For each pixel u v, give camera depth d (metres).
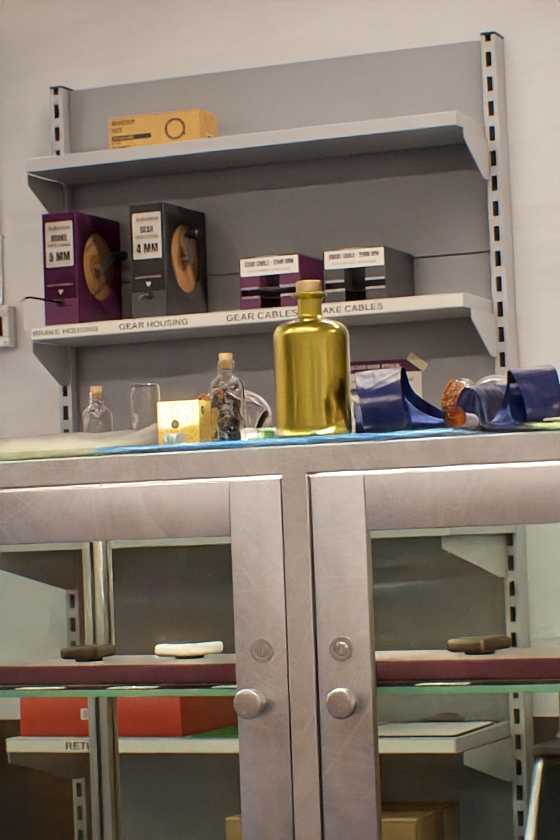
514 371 2.376
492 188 4.490
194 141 4.523
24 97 4.948
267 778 2.389
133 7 4.852
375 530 2.352
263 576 2.398
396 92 4.580
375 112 4.596
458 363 4.512
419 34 4.600
